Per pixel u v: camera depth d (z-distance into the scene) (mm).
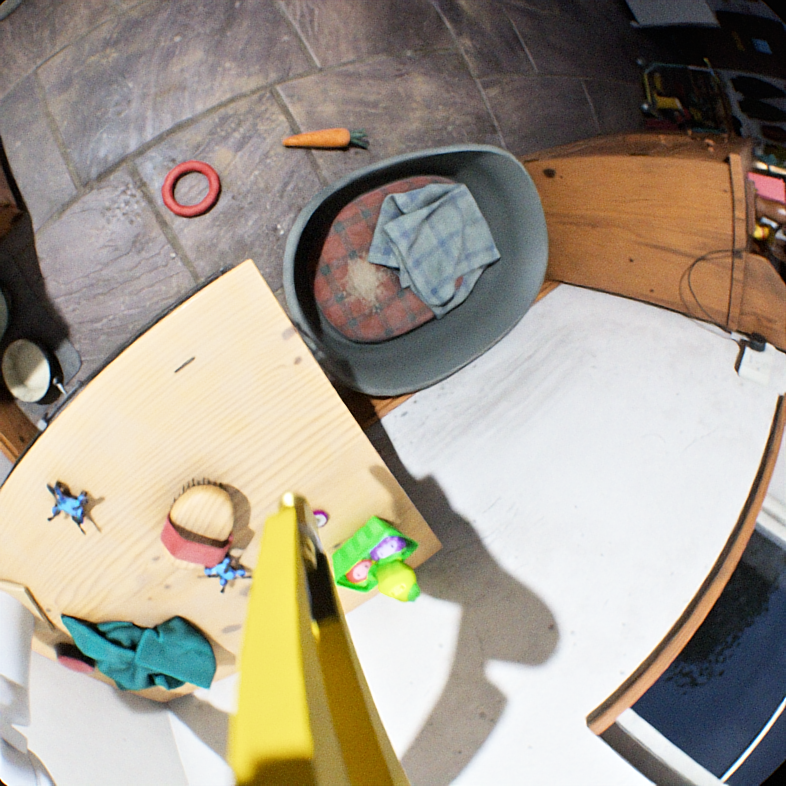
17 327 513
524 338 971
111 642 274
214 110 575
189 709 426
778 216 296
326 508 402
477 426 793
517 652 385
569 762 199
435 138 868
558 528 518
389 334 992
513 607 448
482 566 530
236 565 372
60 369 626
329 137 704
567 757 208
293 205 788
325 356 734
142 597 320
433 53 715
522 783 198
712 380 540
